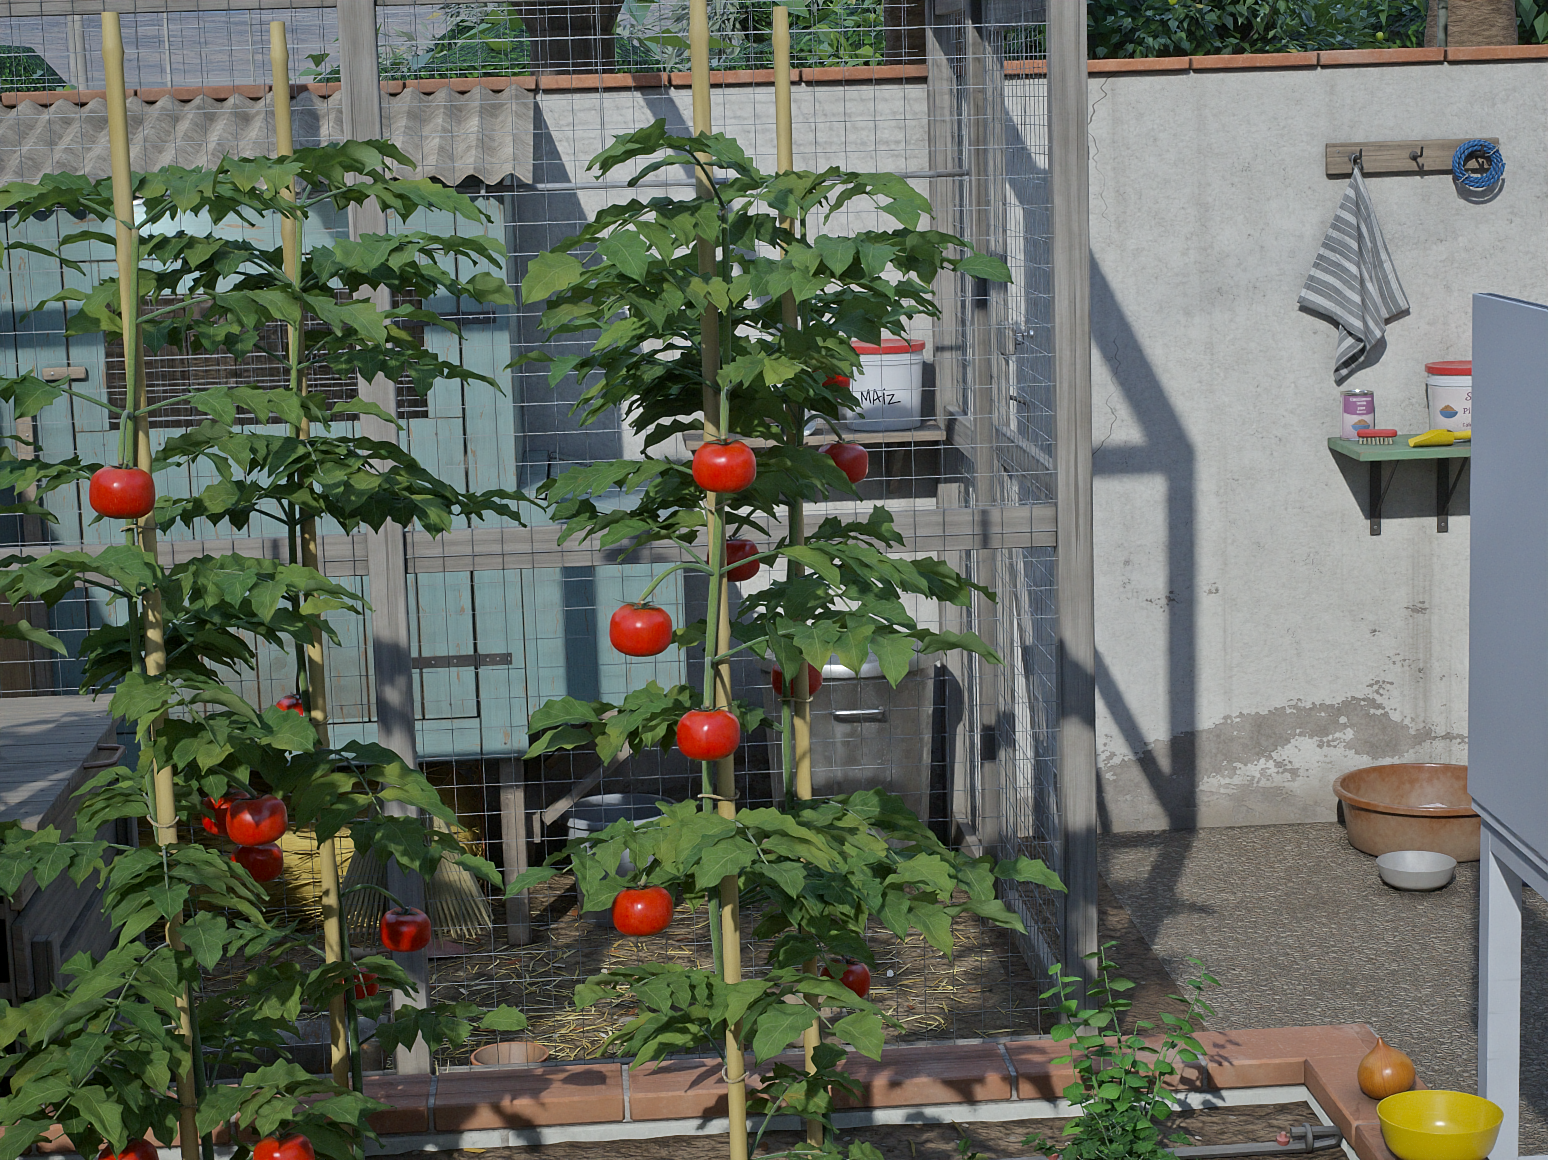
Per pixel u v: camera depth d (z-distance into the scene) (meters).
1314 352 6.541
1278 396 6.551
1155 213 6.460
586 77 6.294
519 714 5.831
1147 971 5.638
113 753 4.650
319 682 3.496
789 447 3.110
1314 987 5.506
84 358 5.647
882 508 3.642
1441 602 6.657
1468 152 6.427
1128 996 5.487
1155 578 6.599
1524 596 3.614
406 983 3.444
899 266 3.342
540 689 5.825
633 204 2.877
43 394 2.898
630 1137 3.779
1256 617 6.632
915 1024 5.346
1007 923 3.129
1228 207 6.470
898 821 3.433
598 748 3.481
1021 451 5.389
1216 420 6.549
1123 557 6.585
